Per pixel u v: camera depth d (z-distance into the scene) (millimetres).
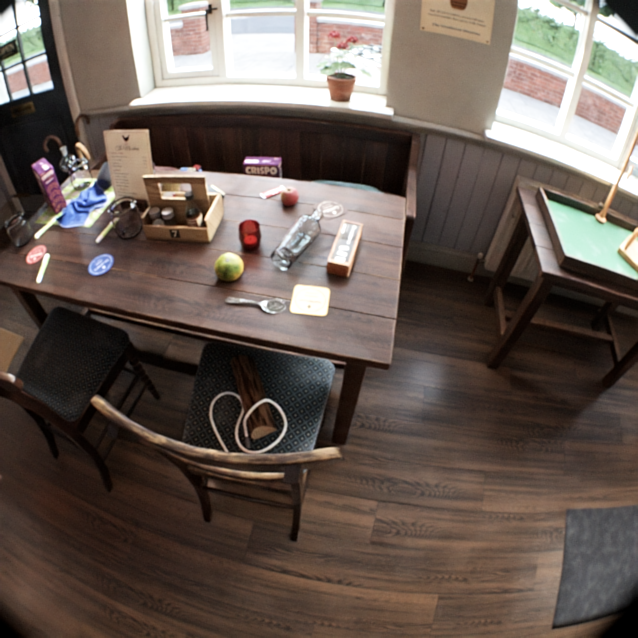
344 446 1572
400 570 1246
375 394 1718
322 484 1473
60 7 1199
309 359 1257
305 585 1217
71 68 1543
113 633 998
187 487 1442
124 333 1312
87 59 1501
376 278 1110
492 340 1895
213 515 1378
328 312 1035
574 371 1771
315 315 1029
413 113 1543
